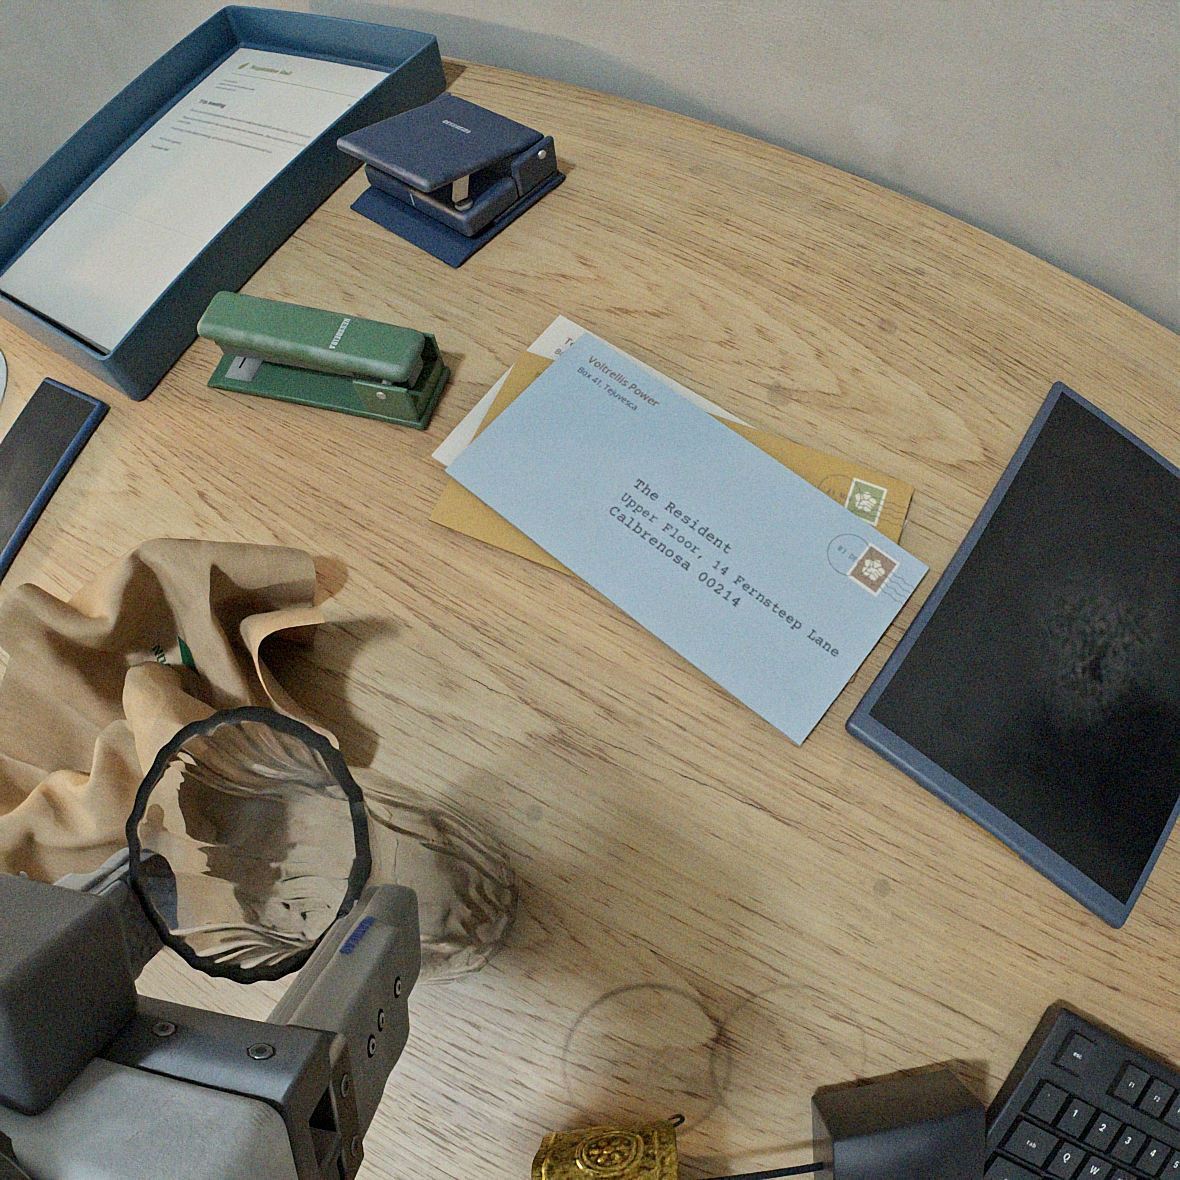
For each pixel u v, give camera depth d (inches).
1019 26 14.92
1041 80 15.86
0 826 13.39
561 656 16.76
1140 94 14.48
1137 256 18.43
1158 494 16.81
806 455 17.71
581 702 16.43
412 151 18.67
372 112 21.04
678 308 19.45
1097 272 19.74
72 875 7.37
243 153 22.29
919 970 14.30
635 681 16.51
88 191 22.59
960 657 15.88
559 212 20.77
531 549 17.34
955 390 18.34
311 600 17.07
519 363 18.76
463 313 19.78
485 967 14.84
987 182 19.48
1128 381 18.28
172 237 21.18
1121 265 19.02
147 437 19.27
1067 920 14.33
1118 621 15.89
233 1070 4.45
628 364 18.55
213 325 17.47
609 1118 13.76
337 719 16.59
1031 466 17.19
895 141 20.01
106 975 4.48
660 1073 14.01
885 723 15.56
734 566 16.86
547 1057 14.22
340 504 18.21
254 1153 3.81
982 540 16.68
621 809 15.71
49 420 19.33
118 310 20.26
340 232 21.11
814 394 18.46
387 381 17.68
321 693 16.79
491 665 16.78
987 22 15.31
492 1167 13.51
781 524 17.10
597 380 18.44
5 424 19.95
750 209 20.50
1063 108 16.16
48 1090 3.68
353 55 23.56
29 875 14.28
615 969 14.71
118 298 20.45
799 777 15.70
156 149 22.96
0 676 17.36
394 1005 6.89
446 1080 14.13
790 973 14.48
